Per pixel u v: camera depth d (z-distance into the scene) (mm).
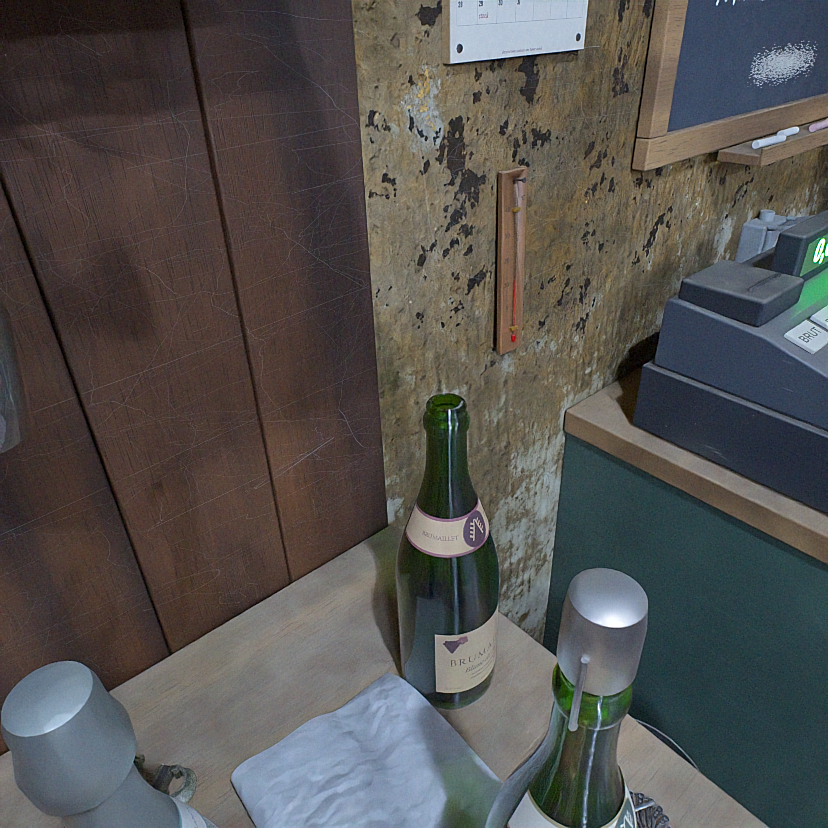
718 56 885
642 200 924
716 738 1031
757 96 997
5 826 514
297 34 493
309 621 675
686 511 911
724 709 995
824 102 1132
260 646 651
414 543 506
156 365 524
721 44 879
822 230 860
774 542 823
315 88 519
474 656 550
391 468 797
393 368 730
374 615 679
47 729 234
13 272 431
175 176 476
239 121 490
